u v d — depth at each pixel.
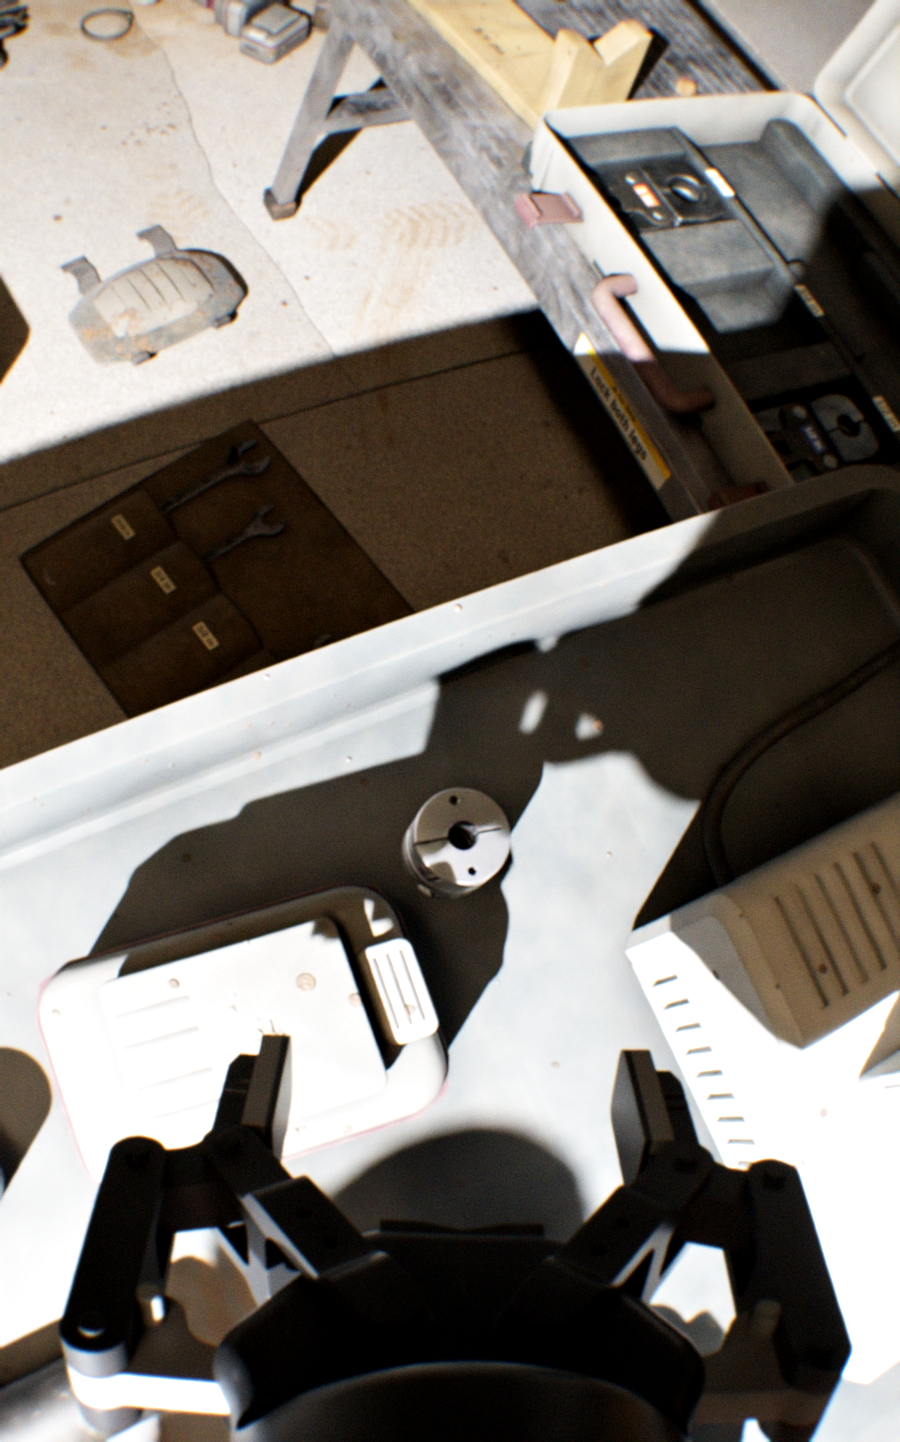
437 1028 0.329
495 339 1.464
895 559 0.450
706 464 0.840
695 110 0.917
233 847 0.378
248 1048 0.296
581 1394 0.131
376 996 0.315
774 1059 0.316
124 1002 0.294
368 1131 0.316
